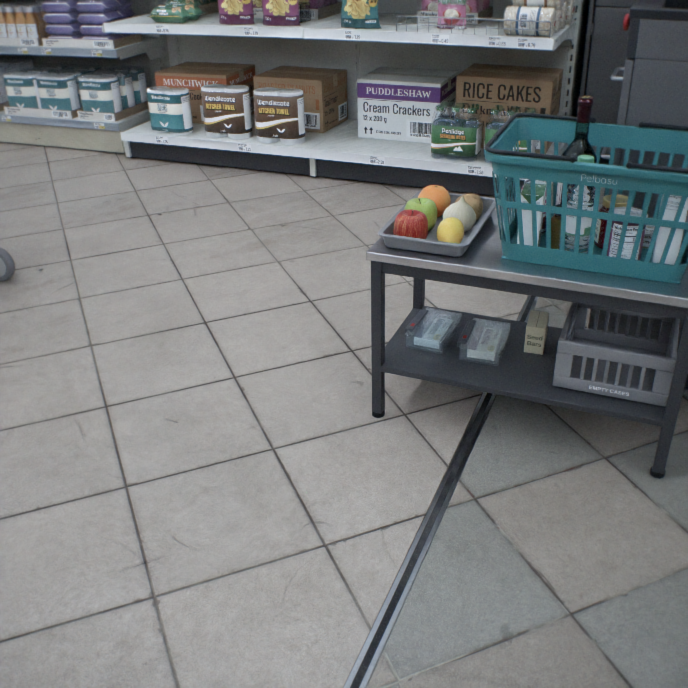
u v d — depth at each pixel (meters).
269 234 2.902
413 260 1.625
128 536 1.536
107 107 3.809
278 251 2.760
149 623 1.347
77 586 1.423
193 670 1.261
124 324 2.310
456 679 1.237
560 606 1.360
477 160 3.187
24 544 1.519
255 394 1.970
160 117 3.633
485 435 1.801
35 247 2.849
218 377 2.043
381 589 1.406
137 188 3.409
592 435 1.790
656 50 1.607
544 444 1.766
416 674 1.249
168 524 1.564
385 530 1.538
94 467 1.727
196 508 1.604
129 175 3.576
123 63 4.126
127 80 3.865
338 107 3.693
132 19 3.561
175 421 1.874
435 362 1.808
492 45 2.870
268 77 3.584
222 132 3.545
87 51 3.741
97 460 1.748
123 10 3.756
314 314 2.339
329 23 3.246
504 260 1.606
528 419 1.851
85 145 3.942
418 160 3.197
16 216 3.143
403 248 1.655
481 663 1.262
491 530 1.530
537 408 1.890
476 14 3.127
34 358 2.148
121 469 1.722
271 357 2.126
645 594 1.377
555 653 1.275
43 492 1.655
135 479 1.688
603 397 1.668
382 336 1.765
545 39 2.787
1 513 1.598
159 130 3.669
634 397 1.636
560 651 1.278
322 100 3.529
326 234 2.889
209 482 1.675
